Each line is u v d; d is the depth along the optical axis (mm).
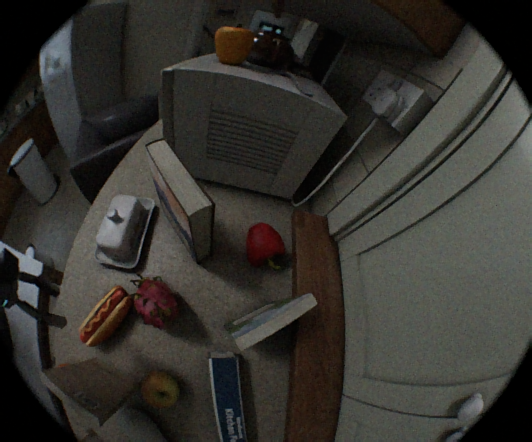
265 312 229
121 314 202
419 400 75
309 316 271
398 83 162
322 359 235
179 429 134
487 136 64
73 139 781
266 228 338
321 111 248
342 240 353
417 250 184
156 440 78
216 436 148
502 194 60
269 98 236
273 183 422
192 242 223
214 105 246
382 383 145
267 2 1252
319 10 171
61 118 536
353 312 267
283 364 275
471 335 66
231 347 268
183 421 151
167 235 332
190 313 276
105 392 83
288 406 189
